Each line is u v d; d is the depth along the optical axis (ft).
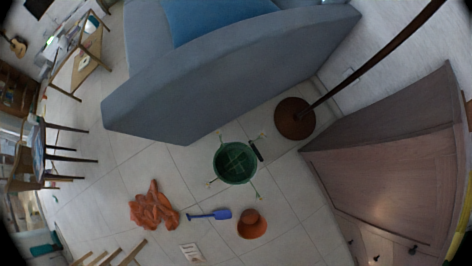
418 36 0.537
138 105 0.791
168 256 2.043
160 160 2.567
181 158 2.588
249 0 1.231
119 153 2.567
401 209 0.593
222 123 2.408
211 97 1.320
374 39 1.181
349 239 1.720
